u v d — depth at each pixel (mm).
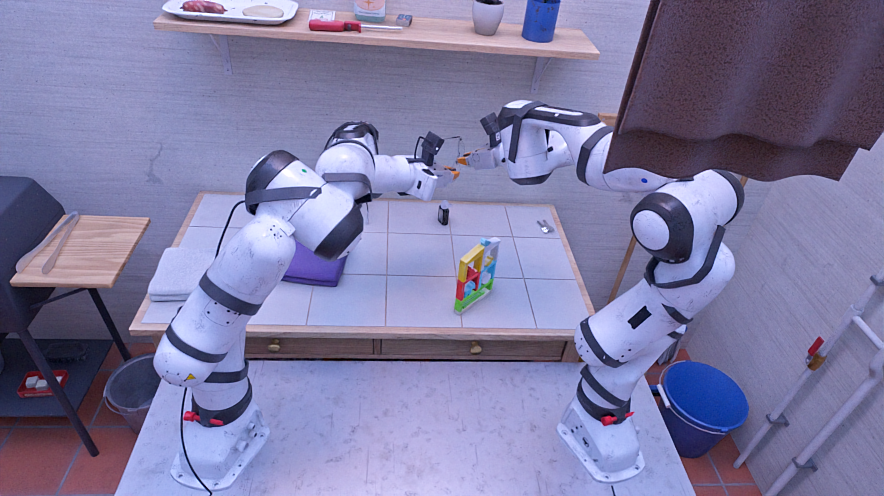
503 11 1431
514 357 1563
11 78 1570
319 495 1167
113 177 1786
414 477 1218
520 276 1633
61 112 1641
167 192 1833
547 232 1813
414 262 1639
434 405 1369
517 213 1891
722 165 830
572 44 1466
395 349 1509
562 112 1089
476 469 1246
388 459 1246
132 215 1880
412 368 1453
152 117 1669
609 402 1214
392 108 1701
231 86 1626
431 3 1519
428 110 1713
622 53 1641
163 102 1642
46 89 1596
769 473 1950
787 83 707
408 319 1455
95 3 1463
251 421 1212
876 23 663
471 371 1463
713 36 654
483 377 1451
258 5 1433
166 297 1417
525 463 1269
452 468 1243
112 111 1649
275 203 915
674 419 1979
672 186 906
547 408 1393
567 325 1491
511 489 1217
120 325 2194
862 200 1603
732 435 2161
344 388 1384
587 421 1268
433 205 1882
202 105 1656
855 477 1598
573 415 1303
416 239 1726
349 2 1503
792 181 1883
